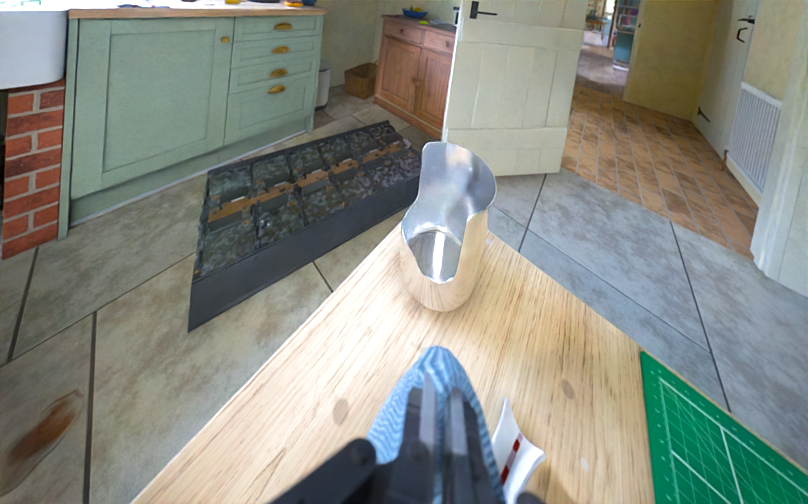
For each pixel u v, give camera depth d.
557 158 1.591
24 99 0.817
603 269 1.053
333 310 0.264
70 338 0.685
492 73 1.433
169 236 0.964
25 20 0.772
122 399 0.603
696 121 2.620
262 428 0.191
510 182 1.480
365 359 0.233
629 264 1.088
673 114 2.836
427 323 0.264
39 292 0.766
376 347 0.241
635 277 1.037
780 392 0.759
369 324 0.257
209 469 0.173
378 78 2.182
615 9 7.202
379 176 1.229
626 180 1.632
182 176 1.208
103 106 0.940
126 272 0.840
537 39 1.456
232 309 0.784
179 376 0.647
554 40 1.483
